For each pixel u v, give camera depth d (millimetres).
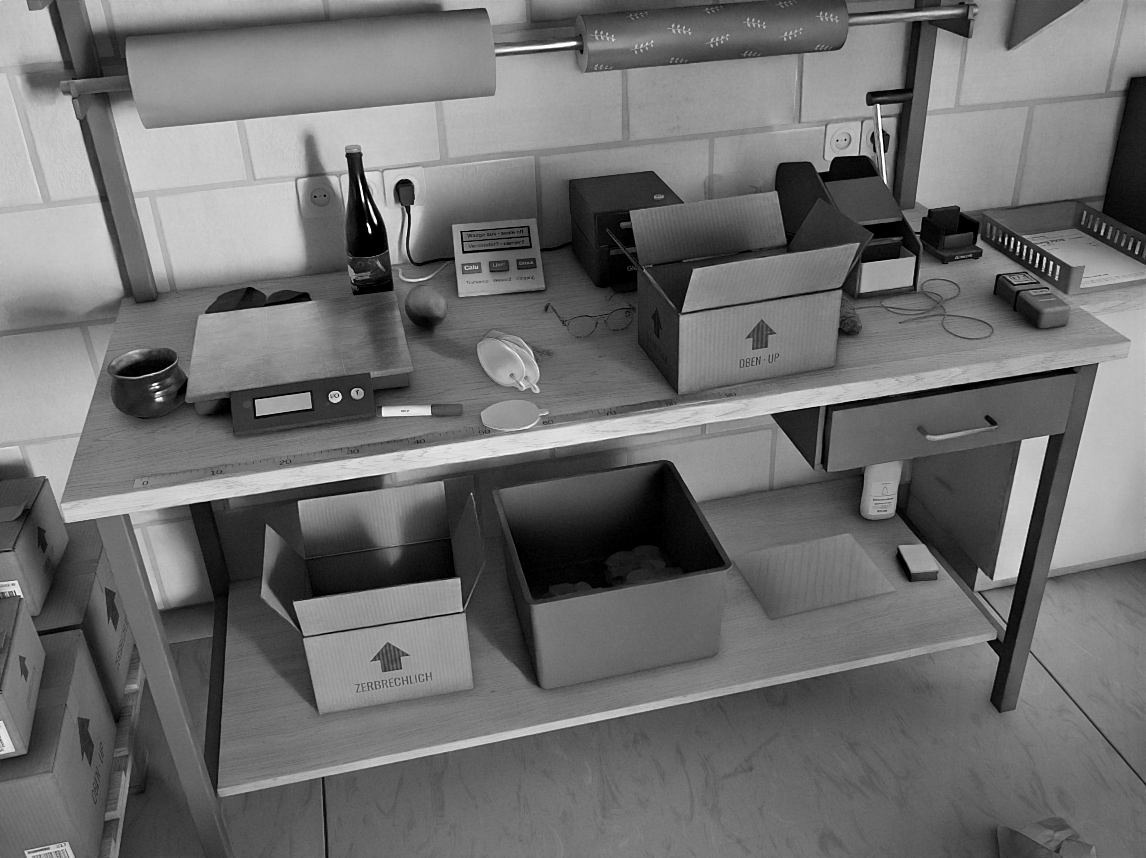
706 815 2129
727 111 2273
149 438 1684
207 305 2113
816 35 2004
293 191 2146
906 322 1943
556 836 2099
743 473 2764
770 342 1743
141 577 1664
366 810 2167
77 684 1957
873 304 2012
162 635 1745
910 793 2157
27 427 2258
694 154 2304
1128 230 2396
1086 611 2599
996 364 1809
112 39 1937
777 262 1630
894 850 2044
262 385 1719
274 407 1692
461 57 1852
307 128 2092
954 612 2342
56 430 2277
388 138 2138
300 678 2238
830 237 1795
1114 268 2340
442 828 2124
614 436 1701
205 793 1912
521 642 2309
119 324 2052
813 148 2361
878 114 2104
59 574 2186
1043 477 2047
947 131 2417
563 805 2162
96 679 2086
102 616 2191
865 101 2334
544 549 2488
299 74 1804
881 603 2376
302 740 2091
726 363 1739
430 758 2278
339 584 2300
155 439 1681
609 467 2658
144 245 2100
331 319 1924
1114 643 2501
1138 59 2438
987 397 1856
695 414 1716
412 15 1861
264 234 2175
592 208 2043
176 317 2070
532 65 2132
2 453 2273
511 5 2067
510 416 1696
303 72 1804
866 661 2235
